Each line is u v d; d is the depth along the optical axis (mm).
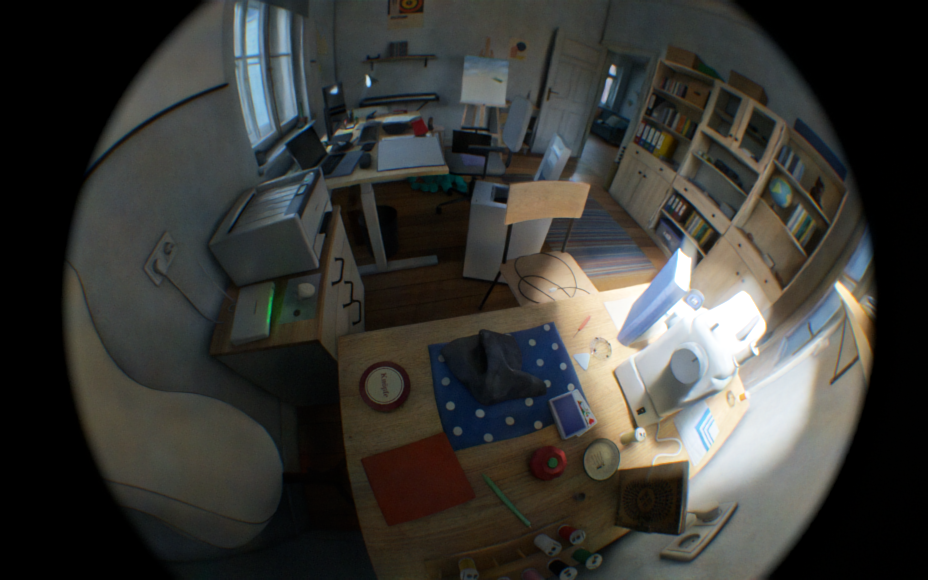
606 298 640
